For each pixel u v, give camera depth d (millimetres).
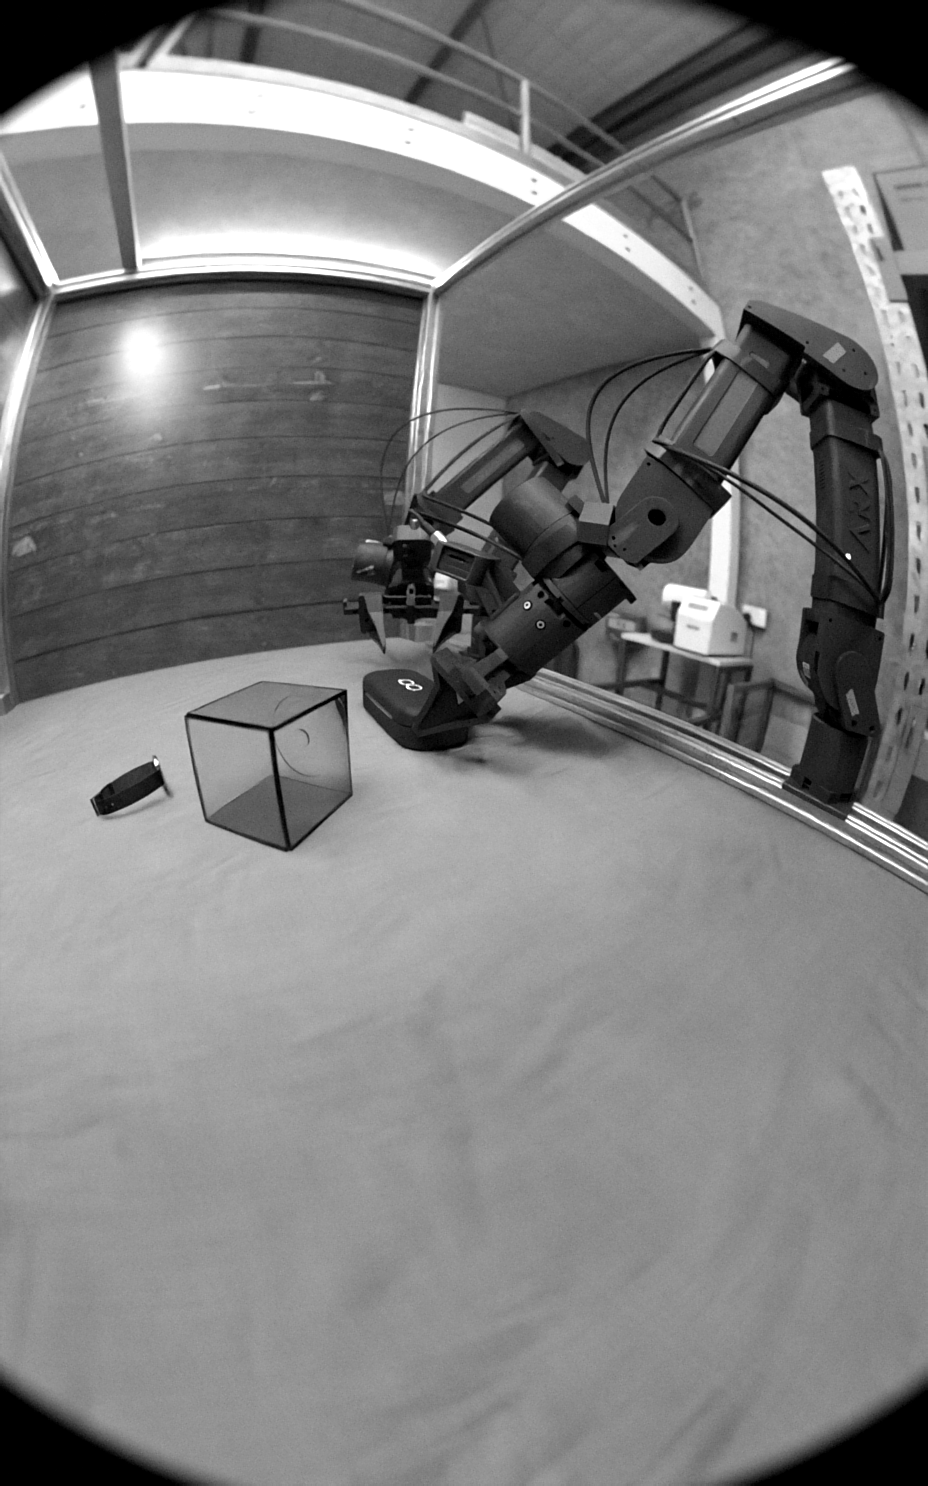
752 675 1613
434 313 618
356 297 537
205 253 473
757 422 195
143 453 501
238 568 717
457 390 2262
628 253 661
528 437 530
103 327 278
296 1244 52
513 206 477
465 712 348
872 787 597
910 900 174
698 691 1765
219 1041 121
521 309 1198
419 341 662
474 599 613
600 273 808
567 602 307
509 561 605
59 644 544
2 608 412
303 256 676
